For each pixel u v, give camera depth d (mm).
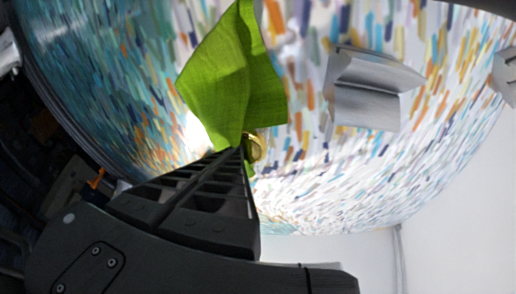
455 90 95
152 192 70
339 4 93
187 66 155
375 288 377
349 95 118
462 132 126
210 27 130
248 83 159
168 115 235
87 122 310
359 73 94
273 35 129
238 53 139
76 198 1934
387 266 420
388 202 335
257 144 159
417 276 258
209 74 162
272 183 334
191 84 169
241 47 135
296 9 106
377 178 262
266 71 159
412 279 278
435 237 240
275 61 150
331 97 129
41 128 1376
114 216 50
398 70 75
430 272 203
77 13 92
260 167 296
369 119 115
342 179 282
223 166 97
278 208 442
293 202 393
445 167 193
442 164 190
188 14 120
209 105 166
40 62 145
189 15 121
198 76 163
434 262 204
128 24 123
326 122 194
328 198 351
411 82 79
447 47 70
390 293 325
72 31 112
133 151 360
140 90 203
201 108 170
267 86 172
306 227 571
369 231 575
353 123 119
